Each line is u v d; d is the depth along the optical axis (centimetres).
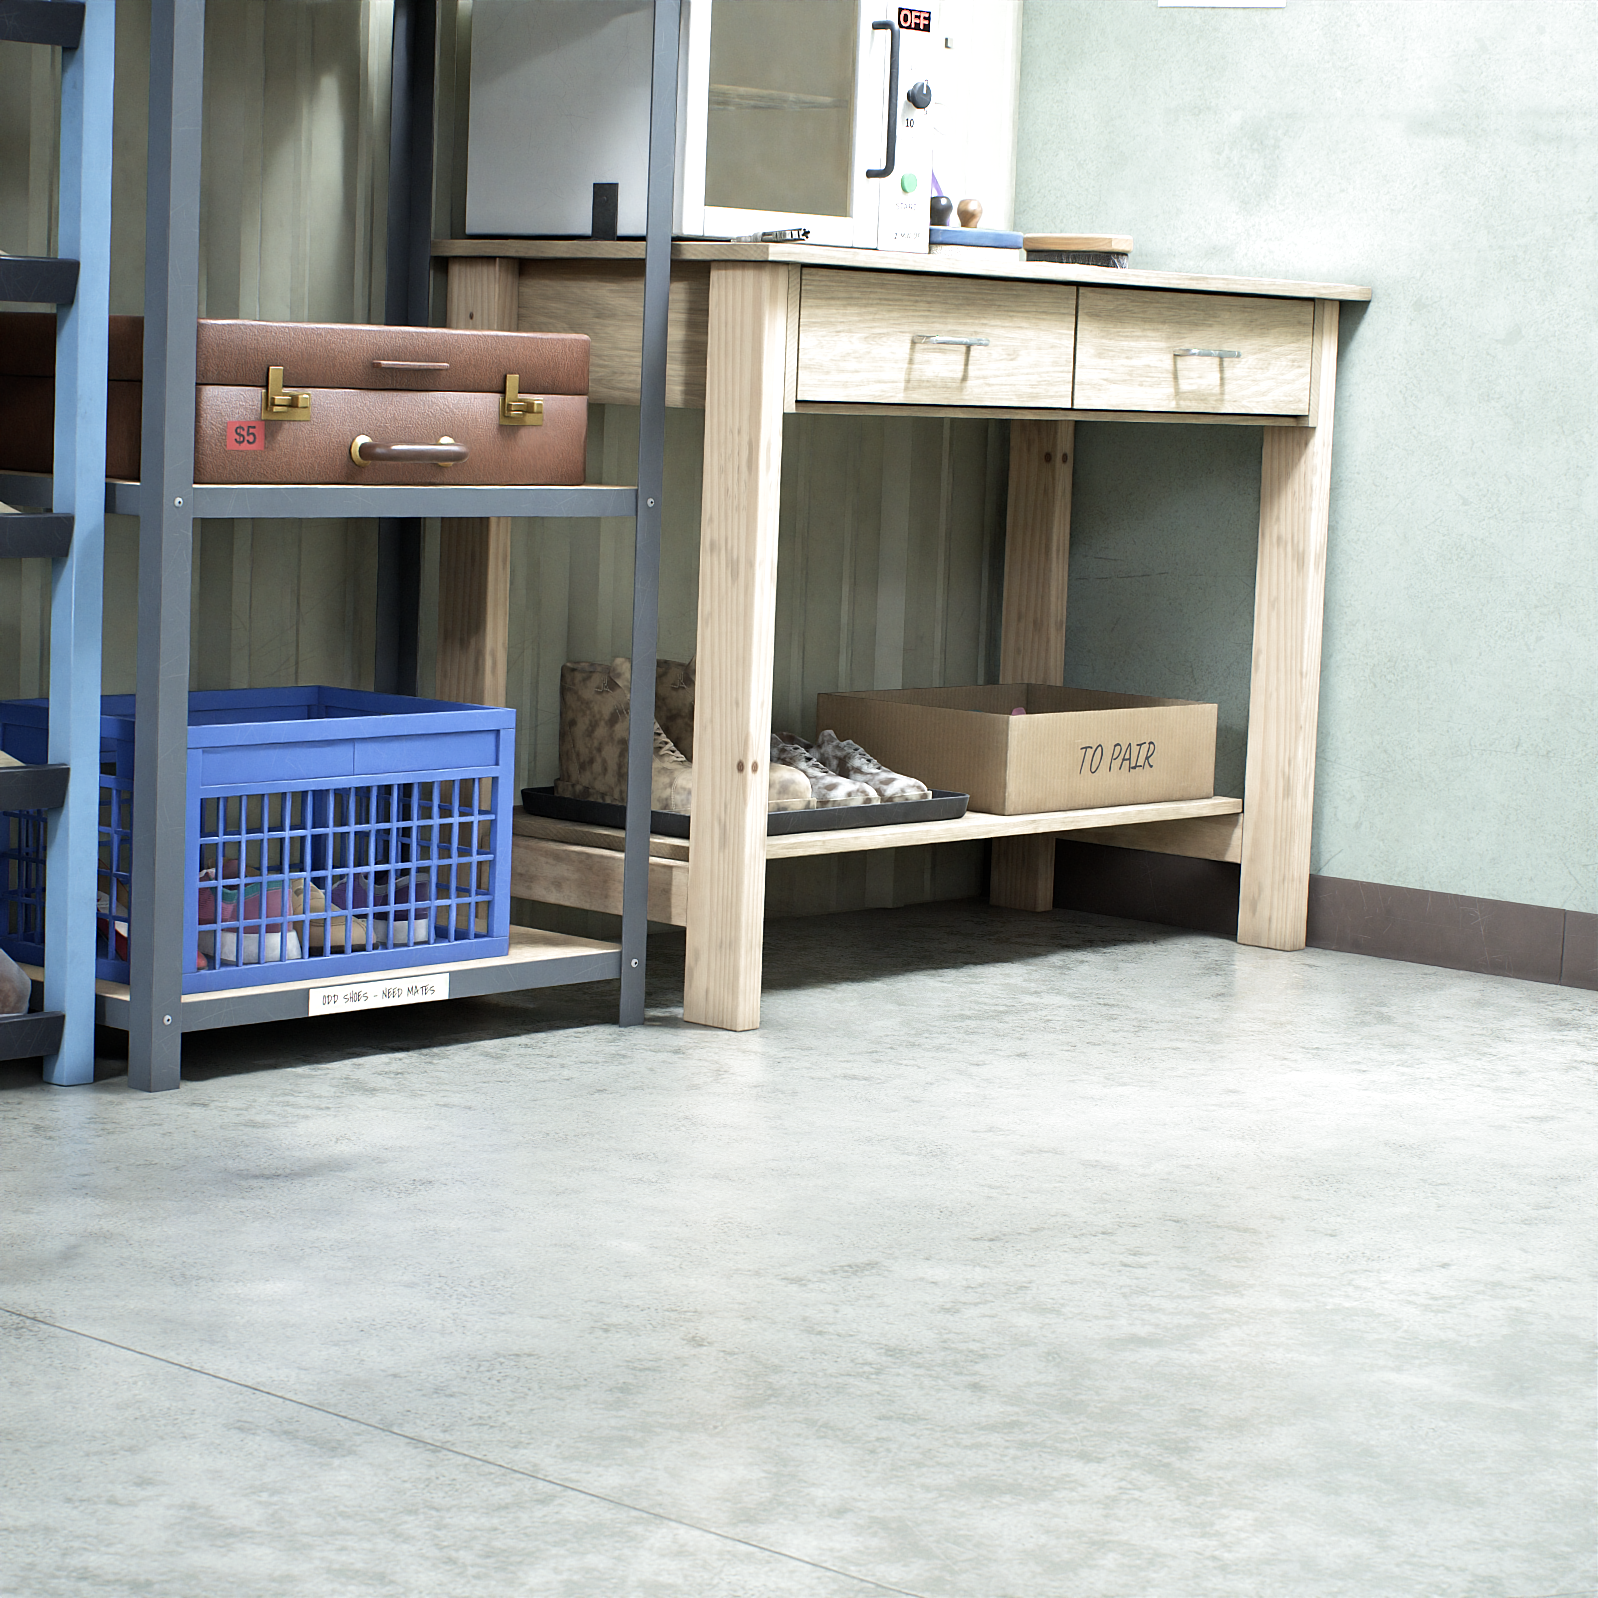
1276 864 533.6
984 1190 370.0
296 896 436.4
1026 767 506.3
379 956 428.6
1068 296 483.1
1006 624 563.1
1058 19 559.6
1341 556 532.2
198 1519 256.7
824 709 524.9
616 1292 323.9
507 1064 425.8
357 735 422.9
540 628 505.2
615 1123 395.4
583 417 443.4
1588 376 505.0
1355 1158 392.2
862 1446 280.5
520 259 474.6
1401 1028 473.0
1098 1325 319.0
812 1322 316.3
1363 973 516.2
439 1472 269.8
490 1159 375.3
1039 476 557.5
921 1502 267.1
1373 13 523.9
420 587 476.2
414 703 449.8
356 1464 270.9
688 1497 266.2
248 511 403.8
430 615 487.1
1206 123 543.3
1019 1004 479.9
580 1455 275.3
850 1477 272.5
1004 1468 276.2
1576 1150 400.7
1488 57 512.3
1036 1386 299.0
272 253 466.1
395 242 472.1
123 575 454.6
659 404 446.2
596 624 508.9
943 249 486.2
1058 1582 250.6
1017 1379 300.9
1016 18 562.4
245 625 465.3
